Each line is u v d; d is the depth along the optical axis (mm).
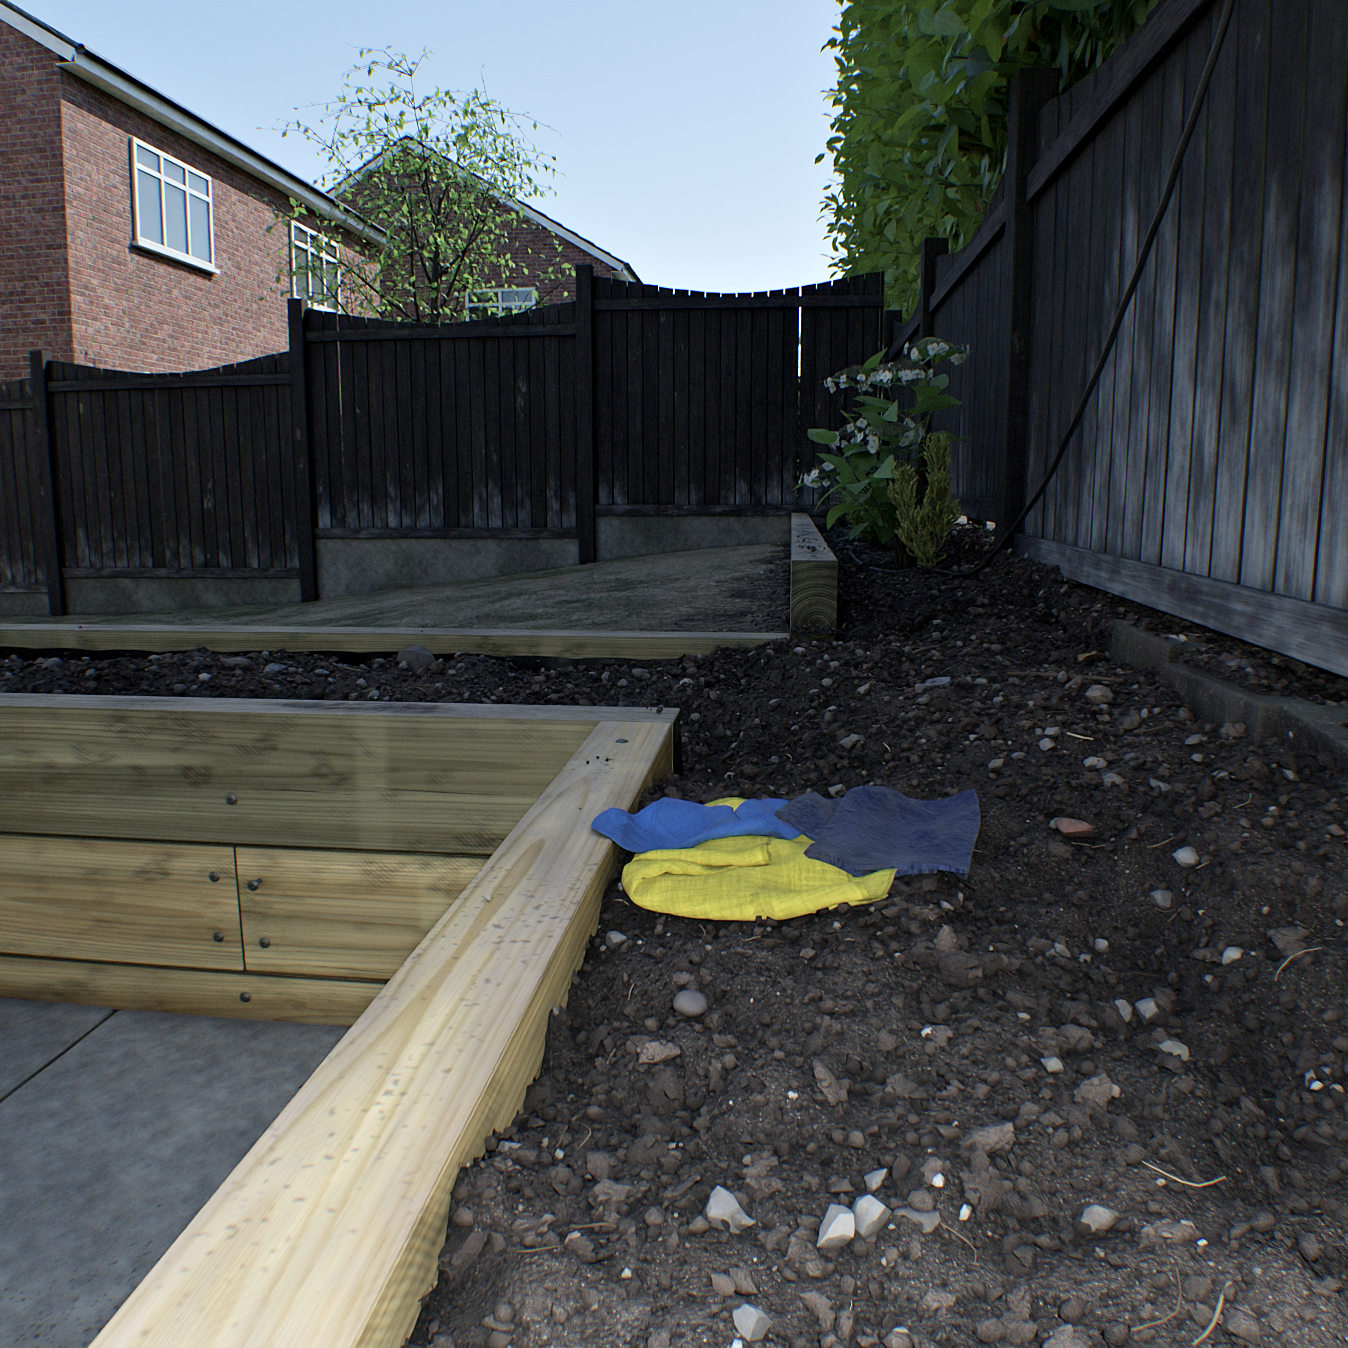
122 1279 1042
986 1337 391
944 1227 467
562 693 1965
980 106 3054
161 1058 1474
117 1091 1387
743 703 1909
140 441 7205
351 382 6988
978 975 727
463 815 1509
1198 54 1548
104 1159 1240
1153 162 1762
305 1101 545
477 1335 431
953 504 2628
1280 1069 661
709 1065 645
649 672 2159
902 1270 443
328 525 7166
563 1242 490
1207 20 1509
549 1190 525
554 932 762
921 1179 489
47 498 7292
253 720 1519
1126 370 1922
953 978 729
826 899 830
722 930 827
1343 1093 616
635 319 6733
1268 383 1330
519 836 974
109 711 1542
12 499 7376
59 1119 1318
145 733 1541
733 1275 441
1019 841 1015
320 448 7083
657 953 792
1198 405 1570
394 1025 627
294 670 2098
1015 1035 664
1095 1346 393
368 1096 551
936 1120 560
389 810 1520
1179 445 1651
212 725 1527
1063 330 2389
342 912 1555
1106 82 1952
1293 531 1262
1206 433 1539
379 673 2134
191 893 1575
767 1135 576
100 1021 1578
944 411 4262
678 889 885
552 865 899
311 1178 482
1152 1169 501
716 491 6862
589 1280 449
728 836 983
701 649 2283
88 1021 1570
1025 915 923
